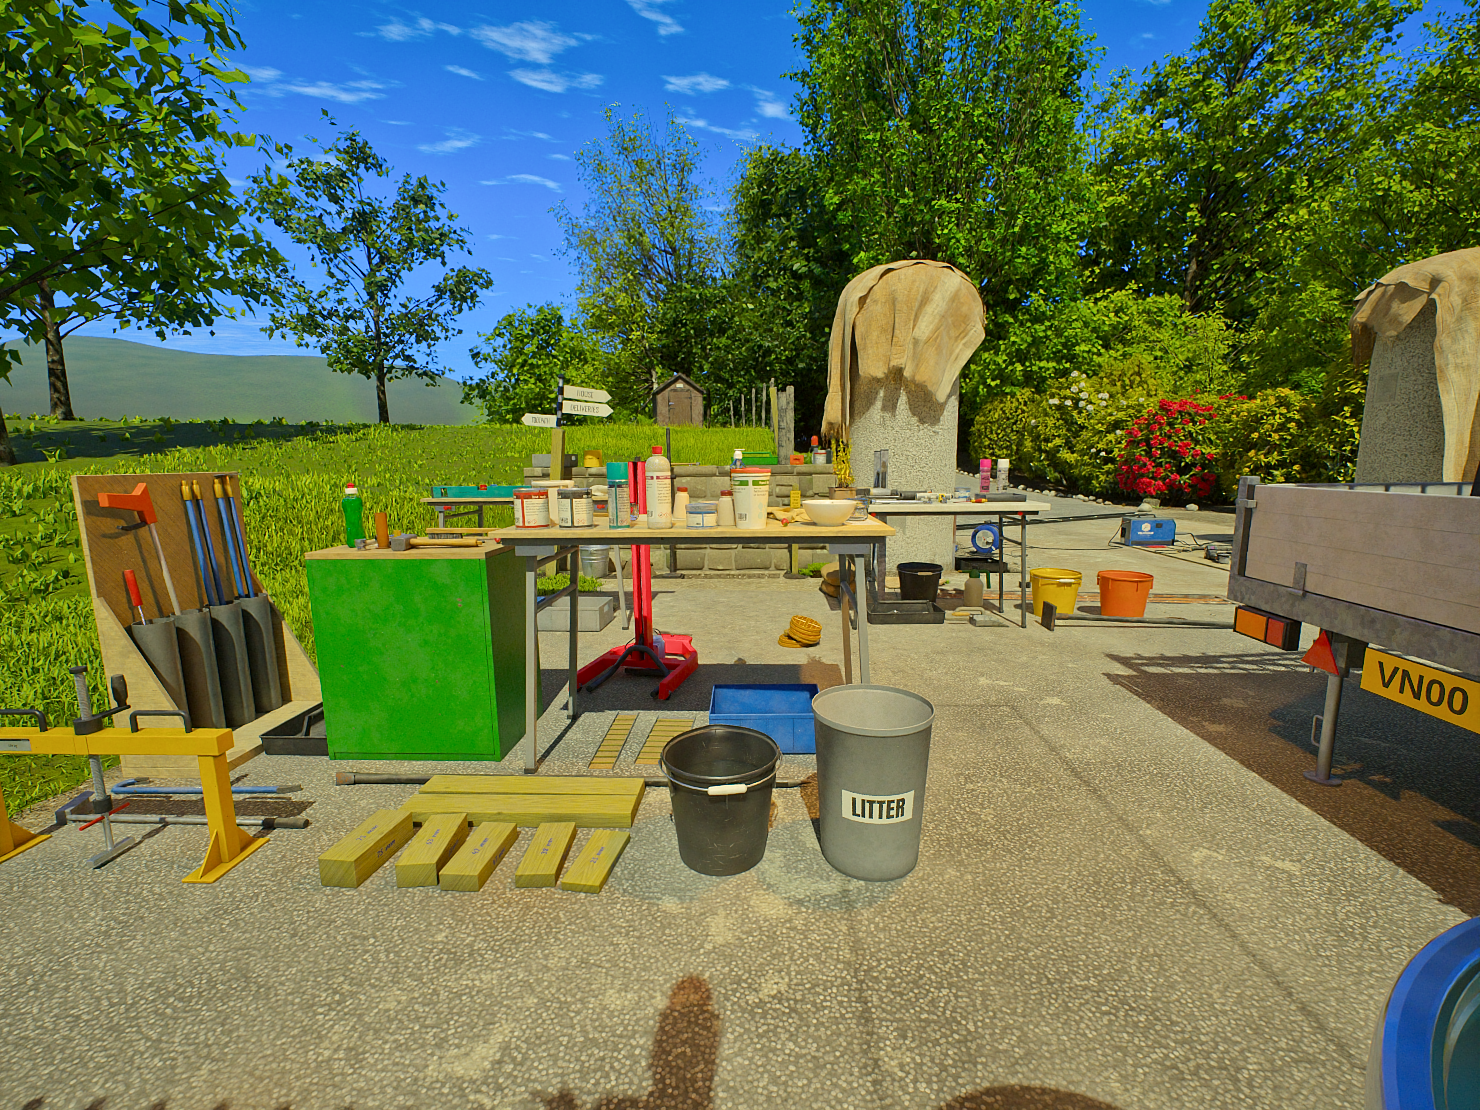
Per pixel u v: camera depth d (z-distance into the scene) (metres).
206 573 2.339
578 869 1.563
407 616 2.112
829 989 1.232
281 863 1.640
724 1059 1.091
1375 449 5.640
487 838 1.657
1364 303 5.698
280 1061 1.097
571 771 2.109
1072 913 1.429
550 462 5.803
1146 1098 1.017
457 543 2.167
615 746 2.278
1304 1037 1.120
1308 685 2.810
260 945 1.362
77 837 1.766
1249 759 2.138
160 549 2.135
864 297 5.210
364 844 1.590
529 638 2.023
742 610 4.321
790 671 3.073
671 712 2.591
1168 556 6.370
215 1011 1.198
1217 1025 1.145
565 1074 1.068
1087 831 1.739
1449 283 4.999
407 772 2.115
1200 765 2.100
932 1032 1.138
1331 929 1.372
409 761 2.192
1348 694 2.700
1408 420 5.388
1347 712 2.514
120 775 2.117
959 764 2.126
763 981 1.253
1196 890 1.500
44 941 1.380
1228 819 1.789
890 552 5.480
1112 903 1.459
